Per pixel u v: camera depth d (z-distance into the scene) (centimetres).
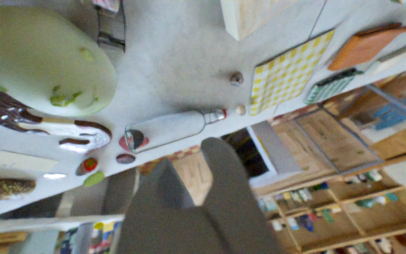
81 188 169.3
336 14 19.1
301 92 31.9
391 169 167.4
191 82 22.8
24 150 27.1
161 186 8.4
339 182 174.0
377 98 110.0
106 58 14.5
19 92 11.2
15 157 27.9
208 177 199.3
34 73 10.6
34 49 9.9
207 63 20.6
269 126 134.5
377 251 126.2
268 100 31.2
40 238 100.2
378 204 146.6
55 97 12.1
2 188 32.6
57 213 98.0
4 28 9.1
